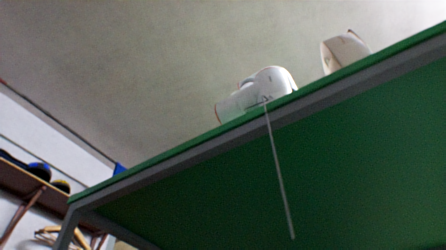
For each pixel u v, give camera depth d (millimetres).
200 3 1997
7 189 2131
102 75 2365
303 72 2411
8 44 2154
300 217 1167
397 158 931
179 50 2237
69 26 2075
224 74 2400
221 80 2439
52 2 1958
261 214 1140
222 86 2481
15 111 2490
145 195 1025
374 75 665
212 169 937
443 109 792
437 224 1247
